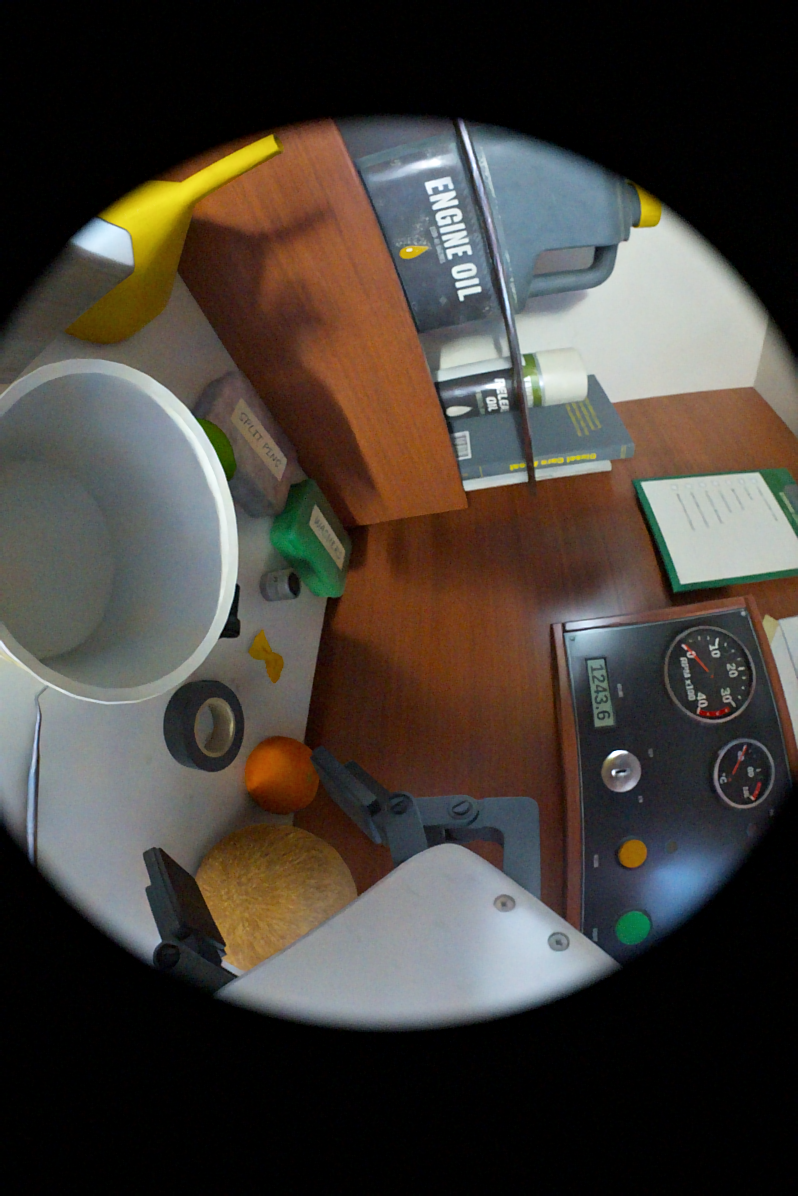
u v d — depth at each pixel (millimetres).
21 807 122
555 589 417
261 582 347
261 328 305
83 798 157
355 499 483
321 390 359
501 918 76
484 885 87
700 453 443
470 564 472
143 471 181
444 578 473
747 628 280
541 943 67
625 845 226
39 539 158
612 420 430
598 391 468
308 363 335
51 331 115
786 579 315
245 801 280
